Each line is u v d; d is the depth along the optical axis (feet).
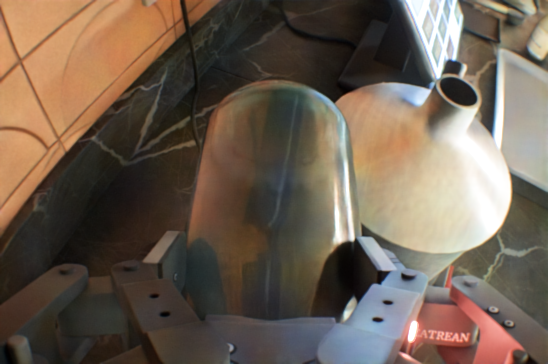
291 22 2.046
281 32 1.990
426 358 1.168
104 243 1.314
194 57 1.568
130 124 1.401
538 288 1.308
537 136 1.719
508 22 2.352
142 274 0.358
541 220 1.477
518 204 1.512
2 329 0.236
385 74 1.790
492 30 2.191
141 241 1.329
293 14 2.091
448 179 0.770
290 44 1.939
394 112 0.842
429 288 0.382
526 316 0.280
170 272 0.432
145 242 1.328
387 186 0.790
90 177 1.298
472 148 0.797
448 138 0.757
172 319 0.252
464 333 0.344
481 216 0.790
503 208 0.828
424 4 1.349
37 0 0.808
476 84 1.904
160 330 0.224
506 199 0.843
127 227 1.353
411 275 0.364
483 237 0.790
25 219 1.056
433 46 1.368
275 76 1.801
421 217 0.771
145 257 0.443
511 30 2.293
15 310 0.266
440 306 0.348
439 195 0.770
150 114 1.503
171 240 0.467
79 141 1.217
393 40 1.688
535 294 1.295
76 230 1.330
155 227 1.361
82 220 1.353
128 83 1.363
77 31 1.006
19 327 0.244
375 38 1.942
